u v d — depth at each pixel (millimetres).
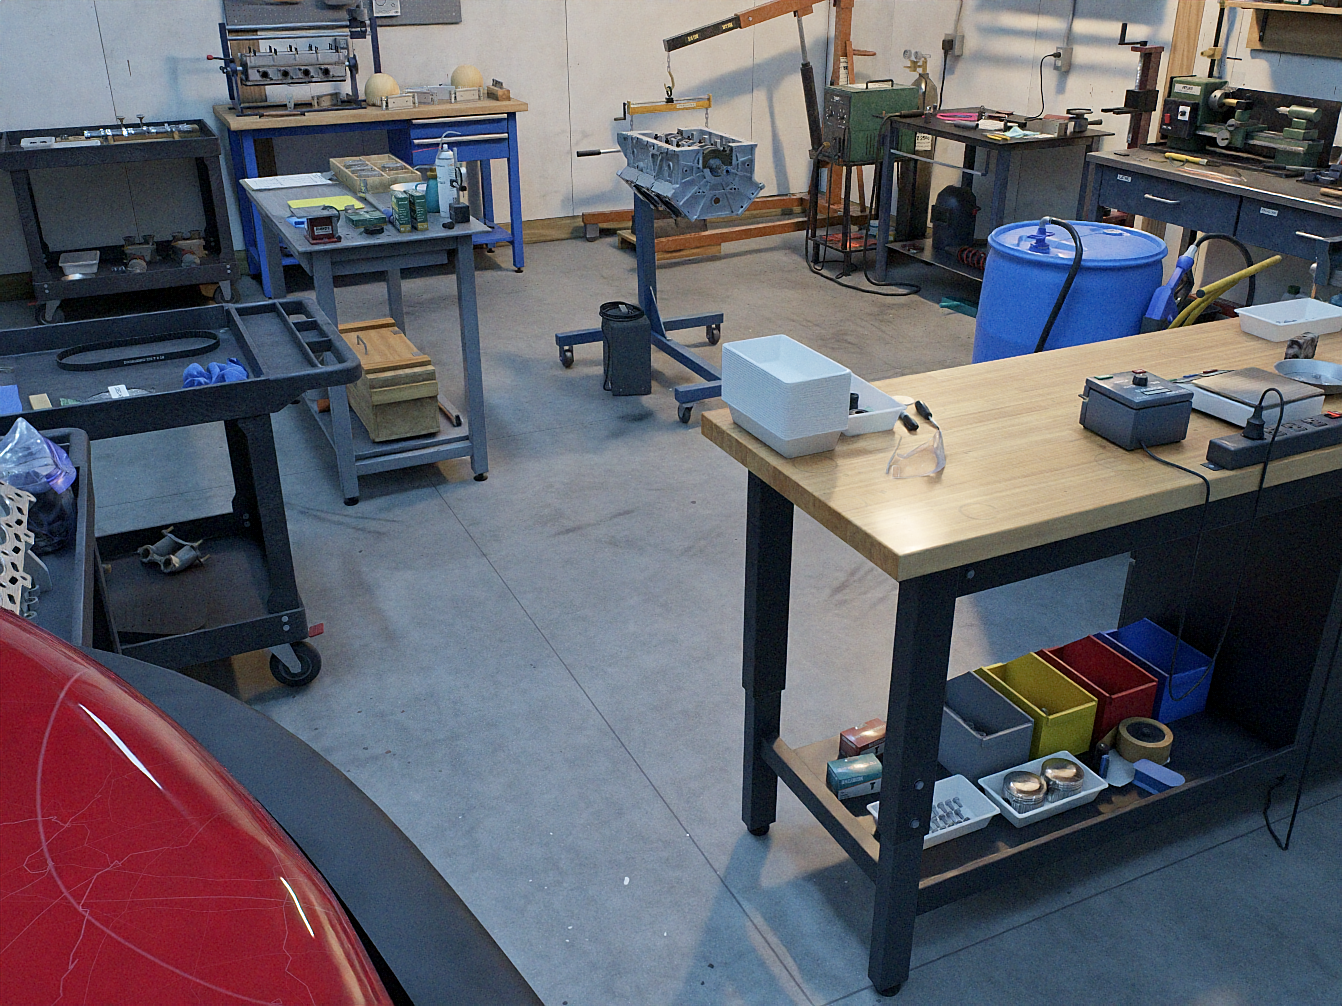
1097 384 2091
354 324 4480
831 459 2026
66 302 6254
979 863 2199
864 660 3214
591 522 3955
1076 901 2424
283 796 407
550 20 6900
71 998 280
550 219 7363
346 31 6462
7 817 322
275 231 4248
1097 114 5802
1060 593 3531
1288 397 2125
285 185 4473
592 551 3773
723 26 6780
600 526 3929
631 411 4848
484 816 2658
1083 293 3419
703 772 2794
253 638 2955
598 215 7325
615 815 2660
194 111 6298
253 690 3096
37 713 359
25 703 361
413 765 2819
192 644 2893
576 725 2958
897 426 2157
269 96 6424
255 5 6211
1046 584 3579
